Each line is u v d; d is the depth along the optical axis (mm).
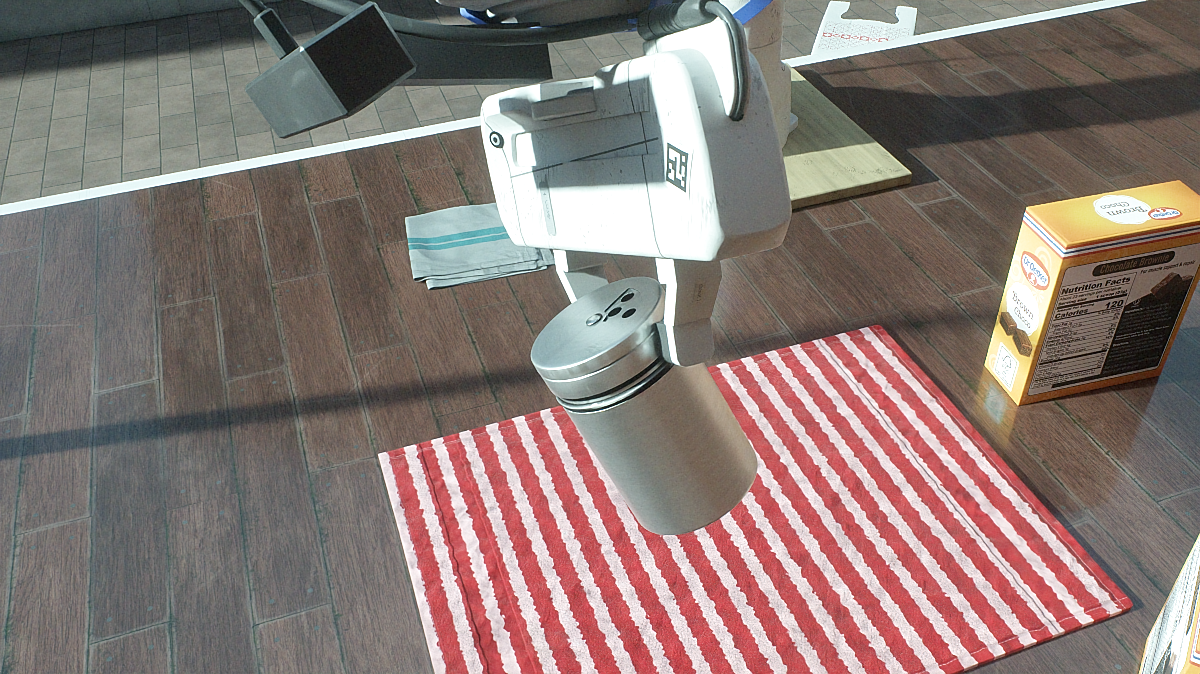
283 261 1201
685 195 374
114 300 1153
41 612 840
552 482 926
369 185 1322
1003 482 912
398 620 825
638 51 3356
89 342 1099
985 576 837
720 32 358
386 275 1175
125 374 1058
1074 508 894
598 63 3298
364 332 1099
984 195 1268
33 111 3150
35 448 981
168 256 1215
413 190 1310
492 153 521
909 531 874
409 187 1316
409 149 1388
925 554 856
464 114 3065
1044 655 786
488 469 940
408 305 1132
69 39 3543
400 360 1064
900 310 1104
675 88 366
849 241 1202
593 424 452
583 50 3373
